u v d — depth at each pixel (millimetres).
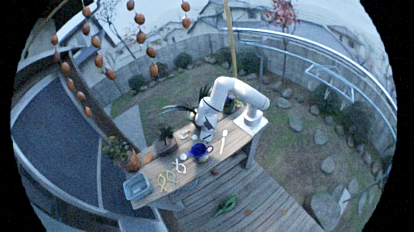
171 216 1108
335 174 1049
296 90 2779
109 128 1082
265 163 1702
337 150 1305
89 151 704
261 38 1171
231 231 887
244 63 3558
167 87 4216
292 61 2738
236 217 999
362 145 845
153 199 625
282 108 2420
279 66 3277
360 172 655
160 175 738
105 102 4564
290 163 1564
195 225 1003
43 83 244
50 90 341
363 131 837
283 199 986
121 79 4536
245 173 1361
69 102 609
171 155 856
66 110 543
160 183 705
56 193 171
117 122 3370
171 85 4259
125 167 677
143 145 2469
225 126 955
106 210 493
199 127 907
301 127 1913
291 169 1489
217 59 4544
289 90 2584
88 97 792
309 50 2035
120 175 1011
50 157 239
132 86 4526
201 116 638
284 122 2159
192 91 3632
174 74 4834
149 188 674
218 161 757
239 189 1235
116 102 4550
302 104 2371
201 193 1290
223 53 4365
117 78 4397
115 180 866
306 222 645
